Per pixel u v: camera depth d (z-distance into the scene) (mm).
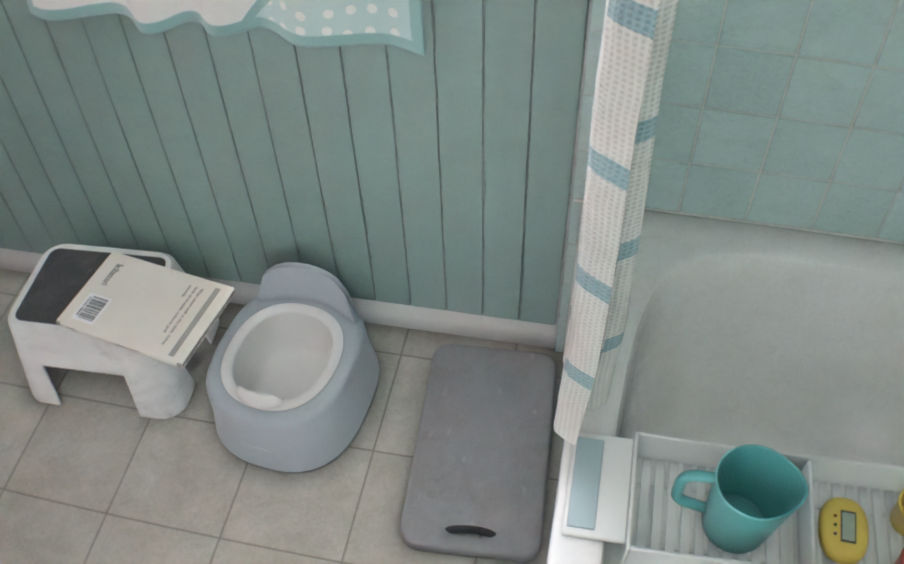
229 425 1533
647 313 1301
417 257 1623
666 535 1096
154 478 1582
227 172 1538
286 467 1572
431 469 1555
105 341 1517
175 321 1535
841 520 1064
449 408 1640
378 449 1622
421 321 1784
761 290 1386
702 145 1292
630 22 626
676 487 1054
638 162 807
